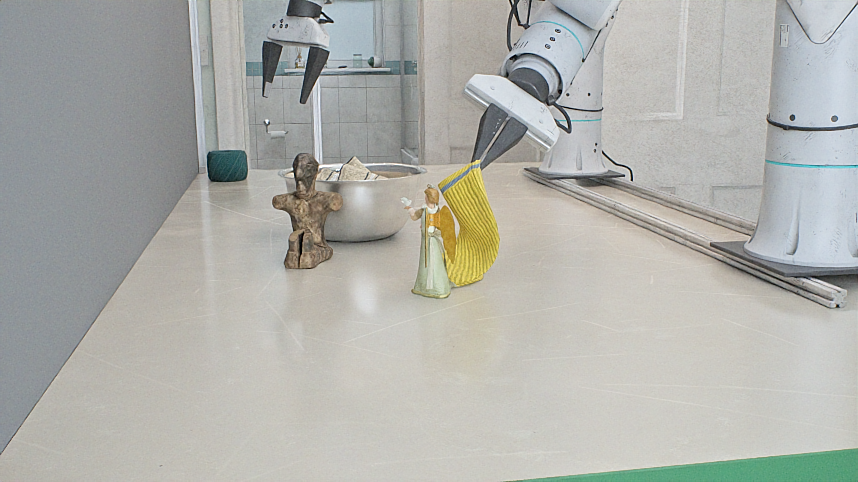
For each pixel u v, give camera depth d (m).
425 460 0.594
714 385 0.728
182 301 1.003
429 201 1.009
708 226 1.436
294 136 6.180
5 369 0.627
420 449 0.611
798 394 0.706
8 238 0.647
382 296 1.018
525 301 0.991
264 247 1.299
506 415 0.669
